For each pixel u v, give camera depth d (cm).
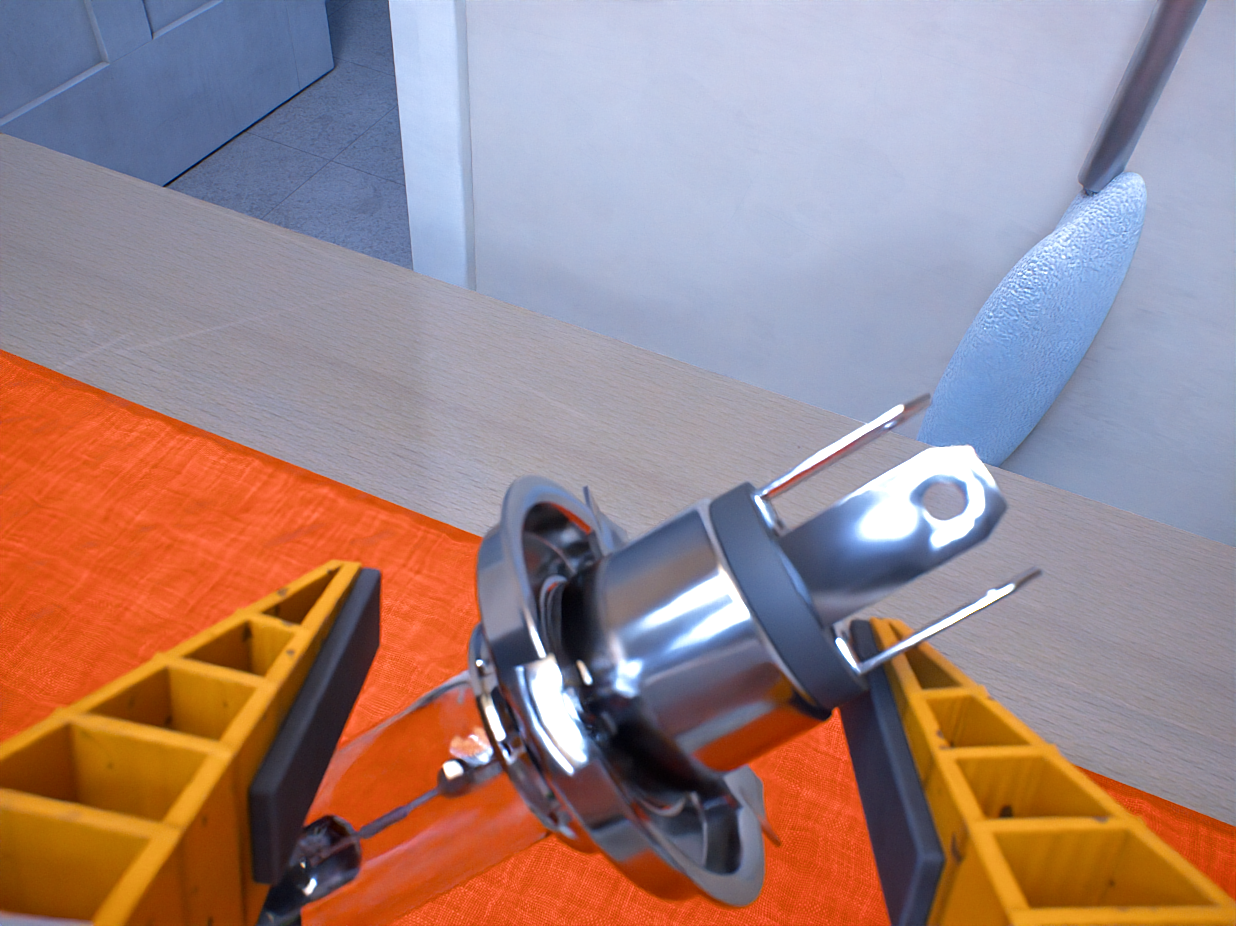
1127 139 49.9
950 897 7.6
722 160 65.8
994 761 8.4
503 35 66.0
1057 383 60.3
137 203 55.7
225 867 7.3
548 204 73.8
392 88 204.2
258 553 41.5
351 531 42.6
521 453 46.3
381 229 174.8
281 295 51.8
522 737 8.8
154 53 164.0
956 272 64.5
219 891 7.2
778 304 71.6
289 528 42.5
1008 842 7.5
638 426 48.0
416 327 51.1
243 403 46.9
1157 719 40.1
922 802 8.3
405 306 52.1
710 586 8.6
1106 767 38.6
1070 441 69.6
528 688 7.3
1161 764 38.9
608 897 33.9
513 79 67.9
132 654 38.2
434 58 67.5
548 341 51.3
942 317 67.1
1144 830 7.6
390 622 40.0
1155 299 60.5
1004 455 66.1
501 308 52.6
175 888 6.4
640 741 8.7
